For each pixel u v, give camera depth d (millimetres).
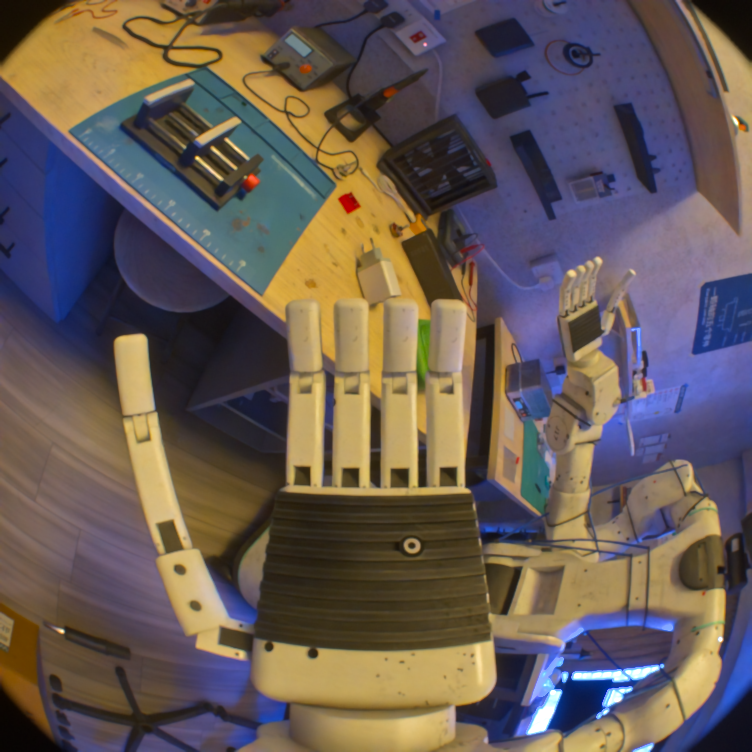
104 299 701
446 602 80
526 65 367
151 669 487
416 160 553
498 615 443
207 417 897
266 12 261
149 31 149
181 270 520
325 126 439
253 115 314
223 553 862
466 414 617
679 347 851
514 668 1524
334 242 406
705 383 931
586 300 430
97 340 678
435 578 86
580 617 341
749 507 980
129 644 481
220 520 890
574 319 423
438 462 127
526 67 372
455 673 62
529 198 642
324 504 108
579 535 488
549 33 265
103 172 171
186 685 544
